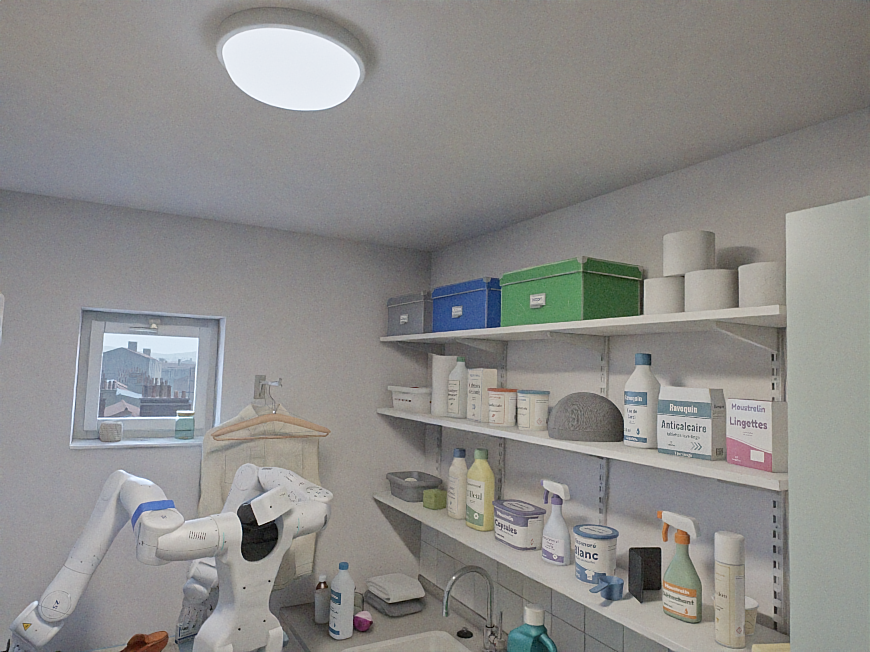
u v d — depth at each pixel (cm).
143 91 123.0
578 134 137.5
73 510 203.9
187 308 224.9
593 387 180.6
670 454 133.2
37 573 198.0
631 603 139.4
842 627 85.6
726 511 140.0
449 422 202.5
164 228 222.4
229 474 218.8
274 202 203.4
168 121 137.9
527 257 213.7
